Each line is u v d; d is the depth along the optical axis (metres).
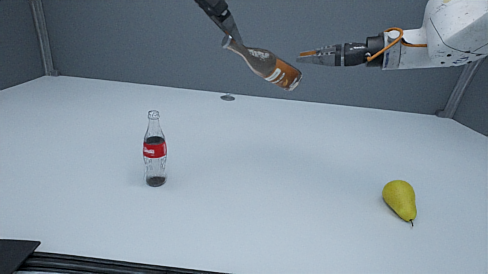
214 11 0.543
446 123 1.288
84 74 1.403
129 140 0.869
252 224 0.590
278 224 0.597
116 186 0.663
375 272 0.509
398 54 0.568
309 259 0.523
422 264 0.537
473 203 0.737
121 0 1.256
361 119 1.230
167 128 0.971
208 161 0.799
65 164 0.724
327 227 0.603
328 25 1.249
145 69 1.375
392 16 1.220
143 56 1.351
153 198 0.636
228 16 0.566
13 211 0.564
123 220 0.568
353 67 1.315
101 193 0.636
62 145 0.807
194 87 1.397
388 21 1.228
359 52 0.570
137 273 0.442
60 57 1.375
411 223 0.640
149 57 1.351
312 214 0.636
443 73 1.303
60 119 0.958
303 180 0.757
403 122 1.246
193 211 0.609
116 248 0.505
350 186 0.752
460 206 0.718
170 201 0.632
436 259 0.553
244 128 1.031
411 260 0.543
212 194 0.667
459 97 1.314
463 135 1.169
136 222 0.566
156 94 1.283
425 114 1.381
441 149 1.023
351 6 1.213
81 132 0.888
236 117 1.121
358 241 0.575
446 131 1.194
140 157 0.786
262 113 1.188
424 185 0.791
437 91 1.337
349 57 0.570
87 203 0.602
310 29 1.260
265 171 0.779
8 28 1.167
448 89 1.331
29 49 1.275
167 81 1.393
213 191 0.677
